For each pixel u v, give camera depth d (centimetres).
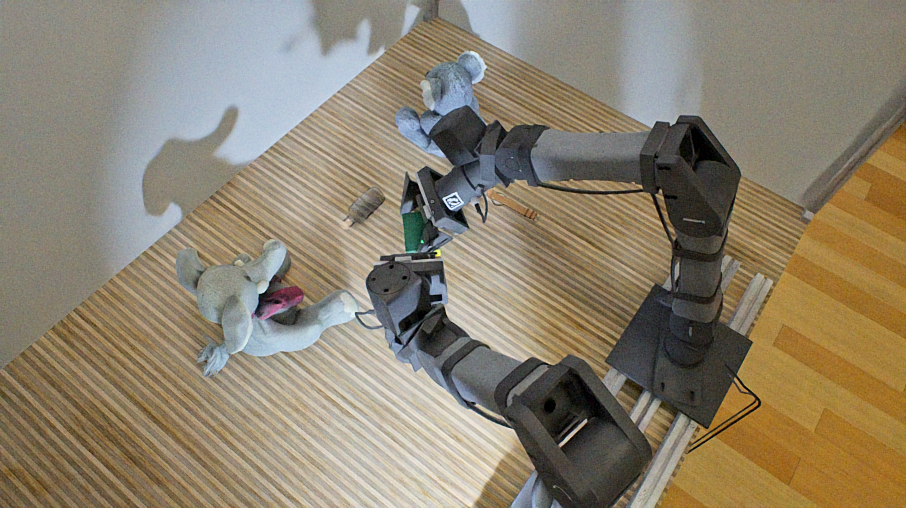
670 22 115.4
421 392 102.4
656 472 94.2
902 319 200.3
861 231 217.9
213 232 116.9
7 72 76.8
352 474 95.2
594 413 60.3
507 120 134.7
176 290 110.3
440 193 93.8
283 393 101.4
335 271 113.6
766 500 169.5
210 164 116.2
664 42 119.0
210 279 90.6
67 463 94.4
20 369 101.7
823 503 169.6
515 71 142.7
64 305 105.4
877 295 204.6
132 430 97.3
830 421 181.7
